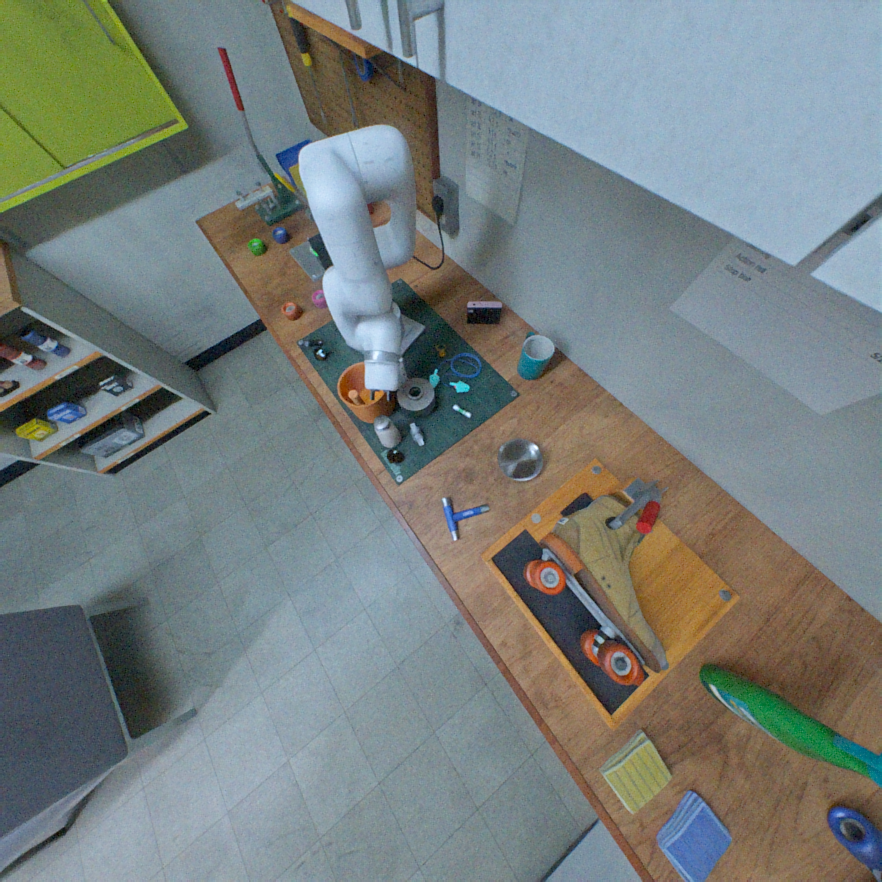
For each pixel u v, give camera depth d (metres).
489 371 0.798
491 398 0.768
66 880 1.175
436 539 0.657
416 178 0.836
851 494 0.462
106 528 1.694
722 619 0.562
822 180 0.143
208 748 1.290
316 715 1.301
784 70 0.134
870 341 0.352
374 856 1.129
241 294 1.869
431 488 0.699
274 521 1.629
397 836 1.143
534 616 0.574
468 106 0.595
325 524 1.600
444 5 0.236
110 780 1.278
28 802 0.827
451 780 1.188
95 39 0.921
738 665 0.536
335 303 0.498
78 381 1.610
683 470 0.667
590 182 0.499
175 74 1.143
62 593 1.582
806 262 0.356
